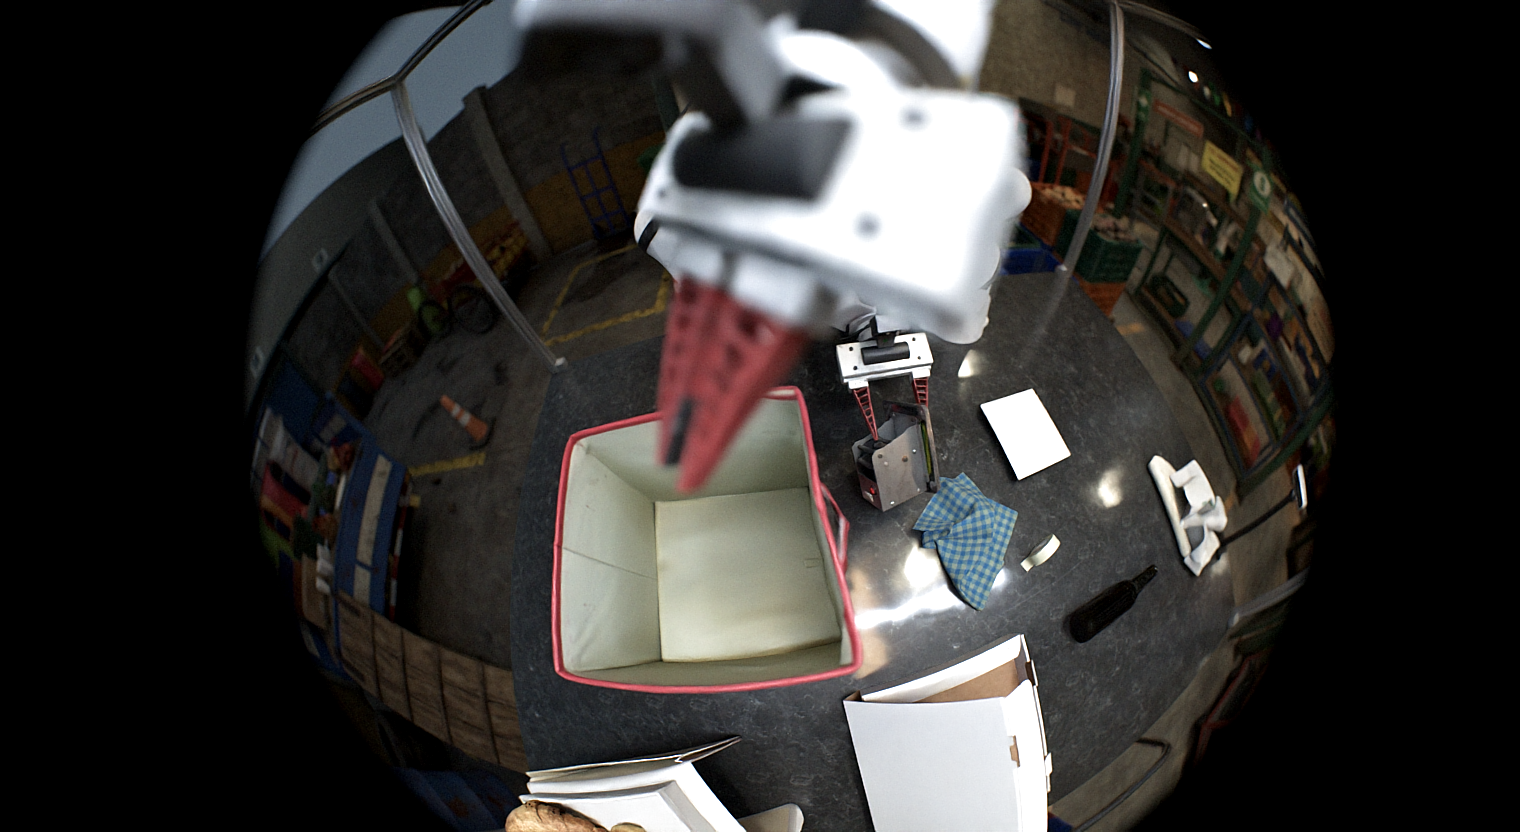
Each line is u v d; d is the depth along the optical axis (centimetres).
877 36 5.5
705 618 41.6
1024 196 46.1
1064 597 37.9
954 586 44.0
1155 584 31.6
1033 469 50.3
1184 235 107.2
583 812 12.4
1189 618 22.4
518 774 51.5
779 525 51.9
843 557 27.9
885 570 47.5
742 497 54.4
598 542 34.0
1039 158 278.8
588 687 37.8
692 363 11.8
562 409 75.7
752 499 54.3
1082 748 18.3
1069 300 77.1
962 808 12.9
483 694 59.5
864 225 6.2
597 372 81.5
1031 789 9.8
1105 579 36.8
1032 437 53.9
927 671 35.6
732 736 33.7
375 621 42.6
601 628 28.2
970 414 61.2
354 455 82.1
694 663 35.2
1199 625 19.5
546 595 48.2
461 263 244.5
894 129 5.8
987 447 56.7
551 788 14.0
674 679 22.5
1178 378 138.2
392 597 80.5
